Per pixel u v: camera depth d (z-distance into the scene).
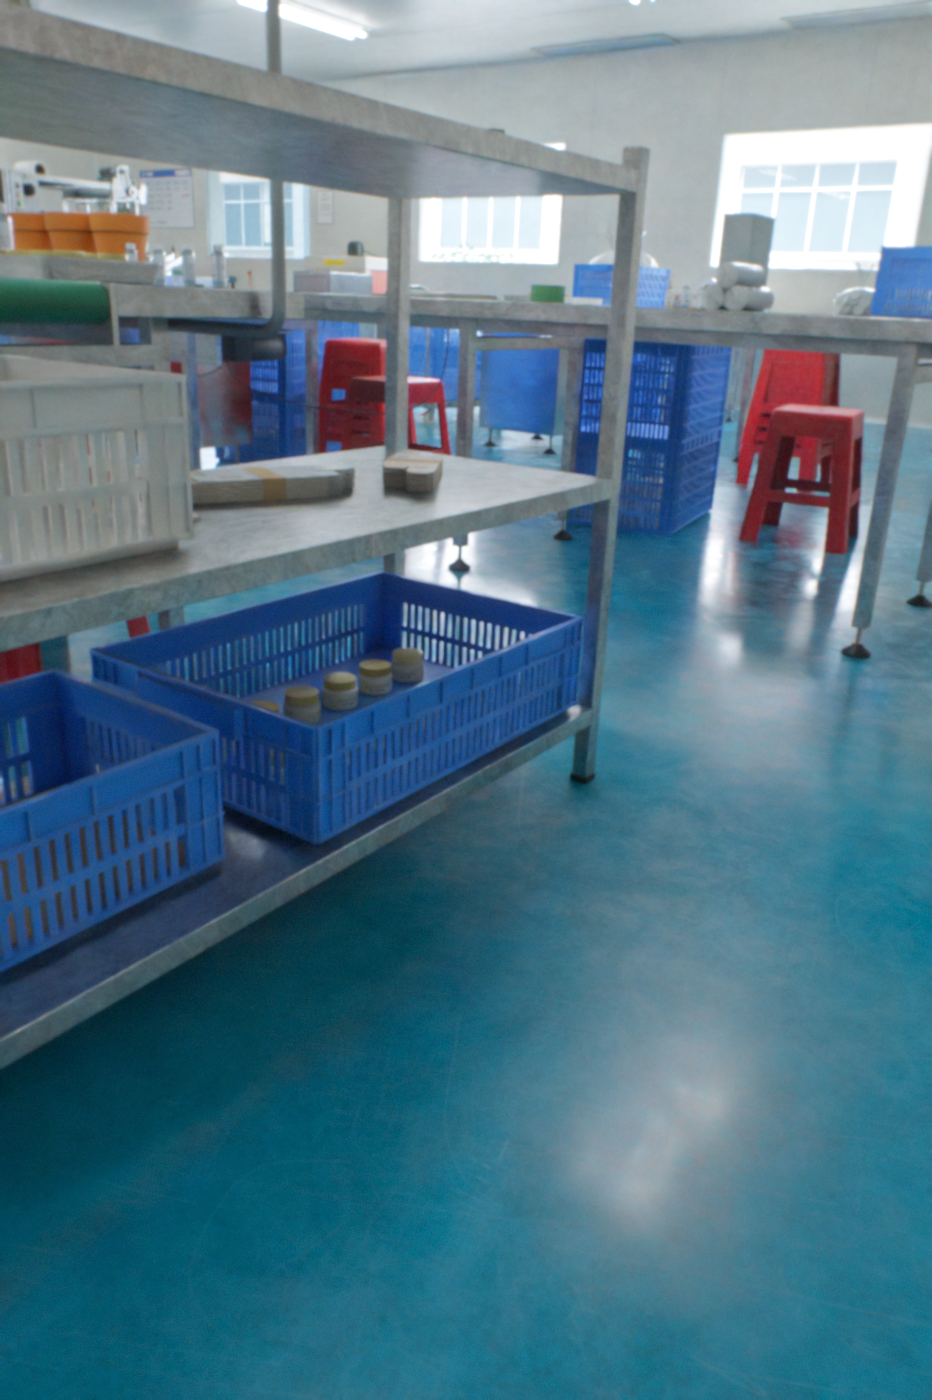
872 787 1.814
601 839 1.597
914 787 1.822
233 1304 0.840
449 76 9.477
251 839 1.270
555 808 1.689
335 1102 1.054
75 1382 0.775
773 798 1.757
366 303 2.953
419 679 1.776
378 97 9.973
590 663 1.709
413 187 1.514
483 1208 0.939
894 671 2.416
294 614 1.723
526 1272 0.879
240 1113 1.035
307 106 0.950
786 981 1.277
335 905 1.394
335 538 1.131
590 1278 0.876
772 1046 1.162
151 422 0.983
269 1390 0.775
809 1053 1.154
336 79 10.158
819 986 1.270
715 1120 1.053
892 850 1.603
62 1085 1.061
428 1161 0.987
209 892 1.154
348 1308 0.841
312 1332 0.820
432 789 1.420
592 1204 0.948
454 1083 1.087
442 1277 0.871
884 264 4.322
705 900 1.444
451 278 10.022
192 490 1.269
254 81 0.897
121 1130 1.008
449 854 1.535
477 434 6.357
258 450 4.836
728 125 8.177
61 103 0.934
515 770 1.819
